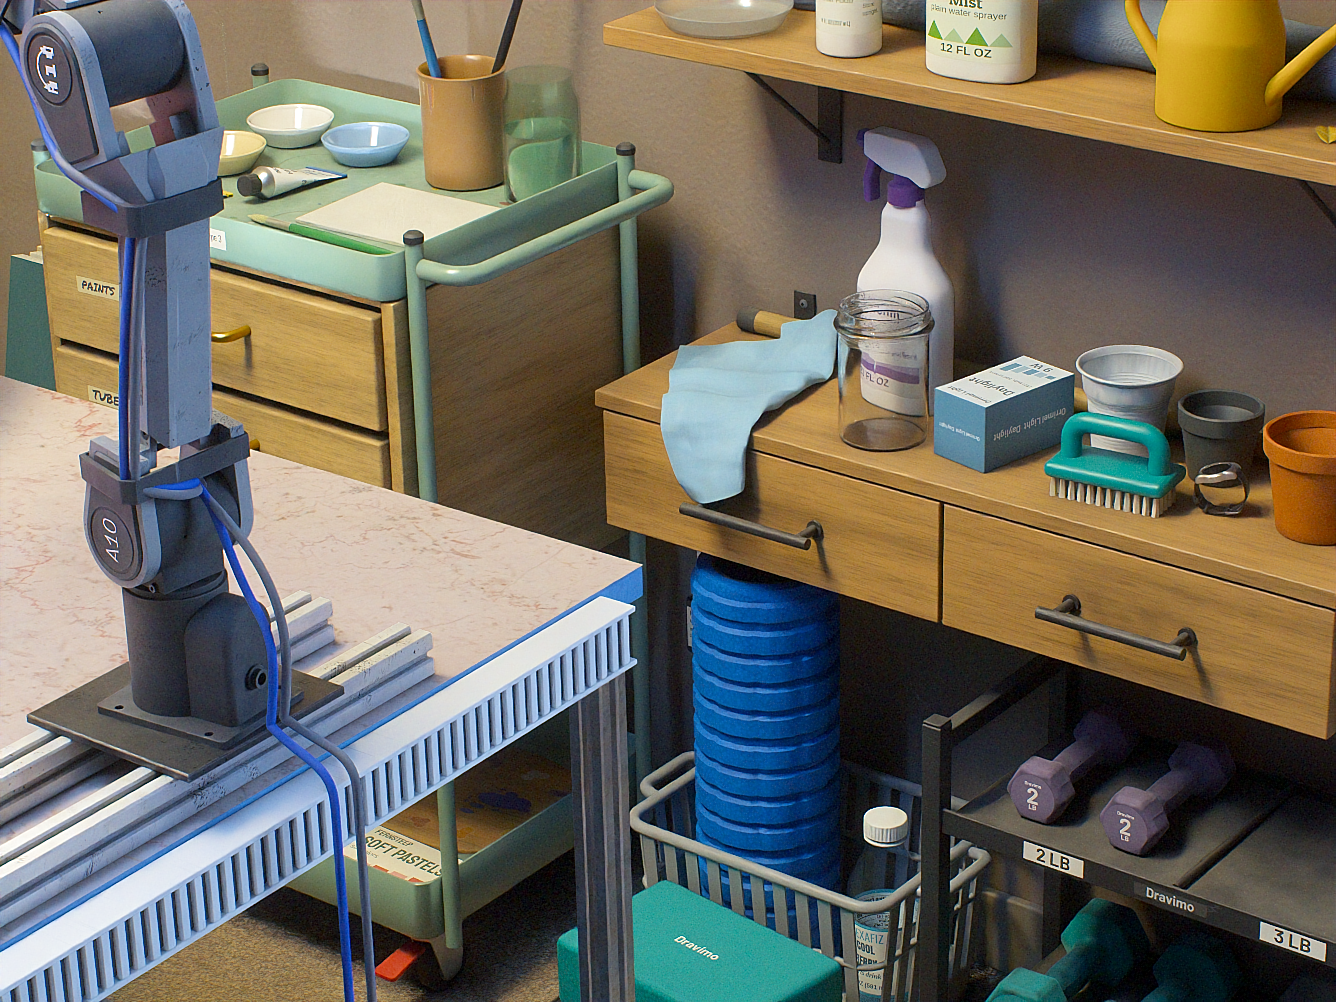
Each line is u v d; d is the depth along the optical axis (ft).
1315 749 9.489
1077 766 9.425
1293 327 9.049
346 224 9.878
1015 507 8.927
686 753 10.551
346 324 9.408
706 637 9.863
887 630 10.357
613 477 9.846
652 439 9.692
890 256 9.411
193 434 6.218
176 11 5.995
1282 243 8.979
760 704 9.856
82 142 5.909
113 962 6.030
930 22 8.790
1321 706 8.531
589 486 10.288
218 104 10.683
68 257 10.085
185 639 6.343
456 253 9.482
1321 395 9.068
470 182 10.159
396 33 10.799
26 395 8.360
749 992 9.512
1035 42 8.748
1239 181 8.997
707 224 10.244
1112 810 9.148
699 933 9.818
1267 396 9.179
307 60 11.102
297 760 6.521
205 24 11.355
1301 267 8.968
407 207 10.013
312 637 6.946
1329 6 8.644
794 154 9.933
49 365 12.144
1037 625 9.027
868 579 9.353
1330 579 8.446
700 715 10.015
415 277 9.288
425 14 10.688
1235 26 8.205
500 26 10.501
